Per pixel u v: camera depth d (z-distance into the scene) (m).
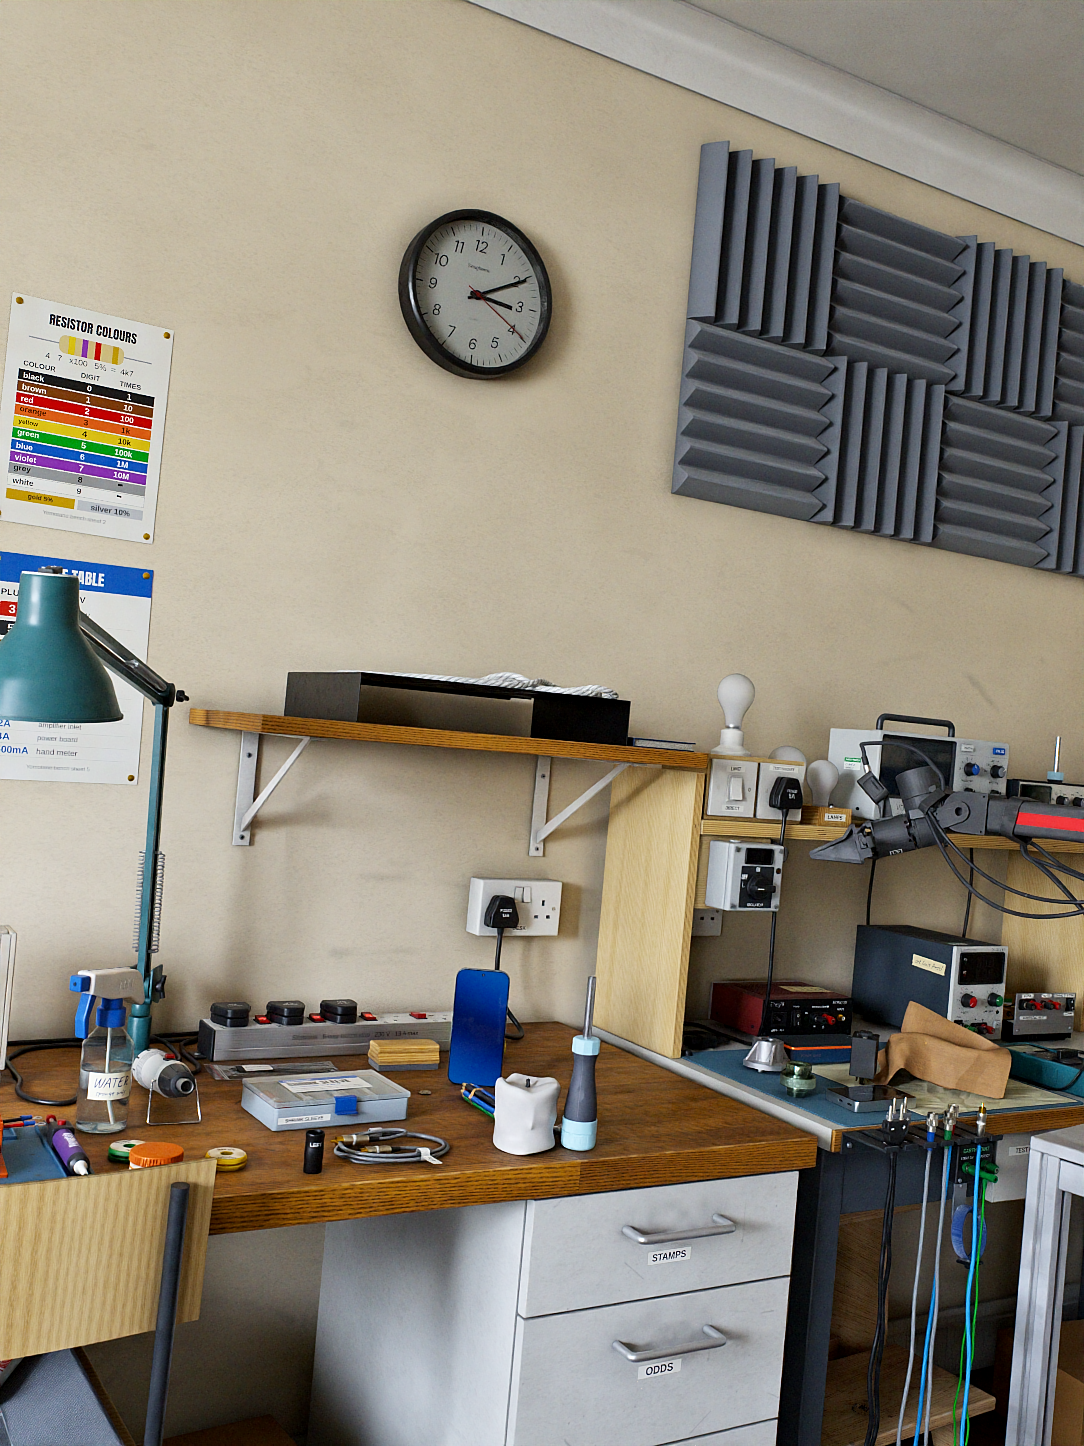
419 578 2.040
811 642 2.438
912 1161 1.792
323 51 1.933
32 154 1.741
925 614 2.580
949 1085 1.905
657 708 2.271
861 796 2.224
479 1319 1.528
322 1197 1.318
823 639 2.452
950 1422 1.991
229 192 1.872
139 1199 1.173
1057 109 2.377
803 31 2.196
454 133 2.042
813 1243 1.710
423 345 2.012
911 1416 1.967
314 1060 1.799
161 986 1.728
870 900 2.508
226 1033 1.754
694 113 2.265
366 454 1.989
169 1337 1.185
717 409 2.289
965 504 2.591
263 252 1.900
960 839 2.274
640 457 2.235
